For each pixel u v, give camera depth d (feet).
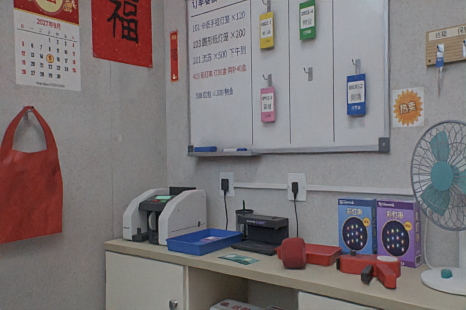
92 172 6.175
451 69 4.525
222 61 6.434
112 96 6.455
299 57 5.592
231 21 6.313
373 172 5.039
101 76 6.312
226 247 5.563
